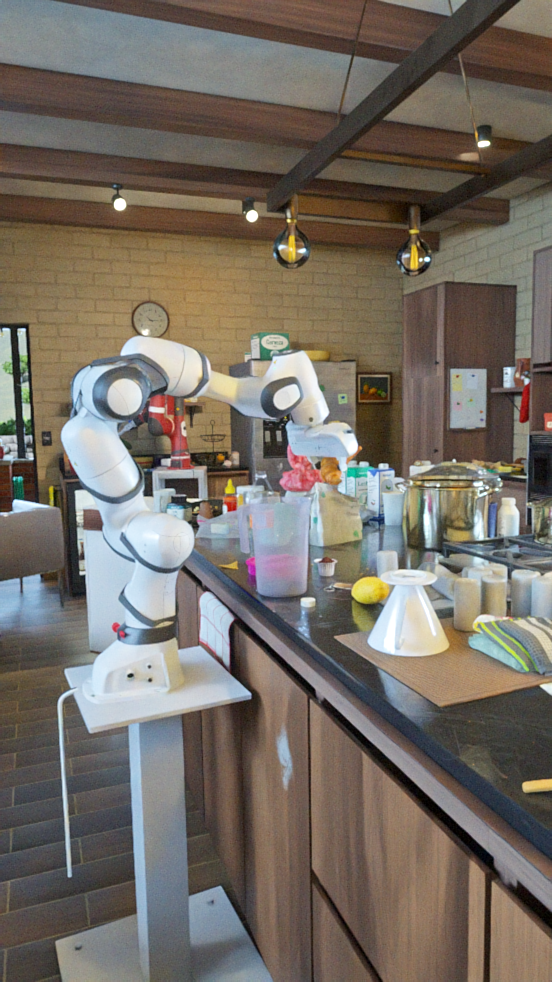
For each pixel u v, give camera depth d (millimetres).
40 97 3009
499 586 1261
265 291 5982
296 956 1325
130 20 2653
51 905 1844
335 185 4502
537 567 1588
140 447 5736
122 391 1265
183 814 1522
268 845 1459
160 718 1477
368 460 6506
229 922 1754
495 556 1684
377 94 1486
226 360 5921
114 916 1800
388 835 929
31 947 1699
